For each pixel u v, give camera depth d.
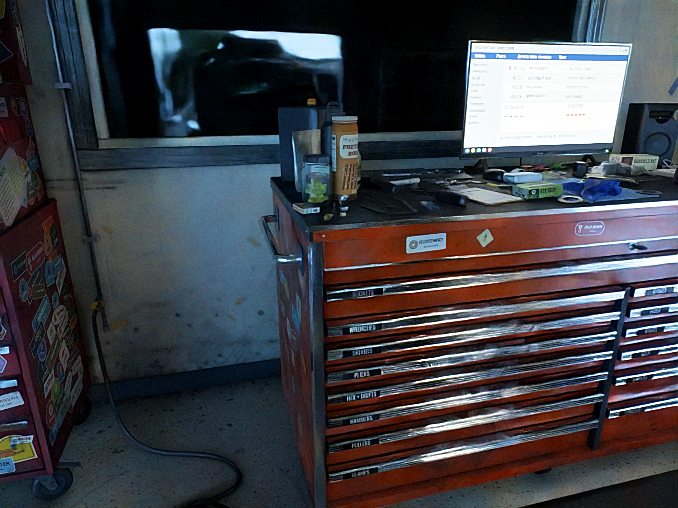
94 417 2.126
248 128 5.464
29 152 1.648
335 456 1.407
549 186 1.424
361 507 1.463
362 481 1.464
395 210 1.279
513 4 5.383
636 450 1.924
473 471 1.574
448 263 1.295
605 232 1.362
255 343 2.347
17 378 1.449
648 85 2.484
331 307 1.251
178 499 1.693
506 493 1.715
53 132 1.846
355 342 1.292
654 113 1.679
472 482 1.557
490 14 5.796
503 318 1.413
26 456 1.550
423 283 1.266
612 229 1.366
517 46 1.792
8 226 1.428
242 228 2.154
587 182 1.477
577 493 1.712
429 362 1.353
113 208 1.986
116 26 4.833
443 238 1.228
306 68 5.429
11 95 1.545
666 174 1.800
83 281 2.044
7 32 1.681
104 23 4.799
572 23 2.334
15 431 1.515
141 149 1.927
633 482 1.762
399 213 1.228
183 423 2.084
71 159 1.890
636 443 1.715
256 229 2.172
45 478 1.648
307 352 1.340
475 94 1.806
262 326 2.329
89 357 2.152
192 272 2.156
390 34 5.560
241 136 2.045
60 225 1.953
